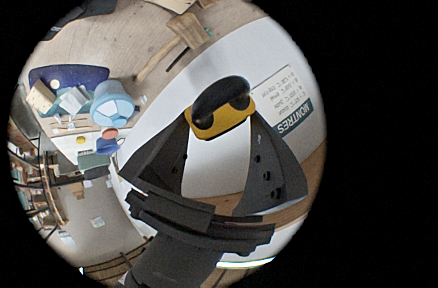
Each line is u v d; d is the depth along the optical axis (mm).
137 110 446
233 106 52
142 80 288
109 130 378
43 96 68
